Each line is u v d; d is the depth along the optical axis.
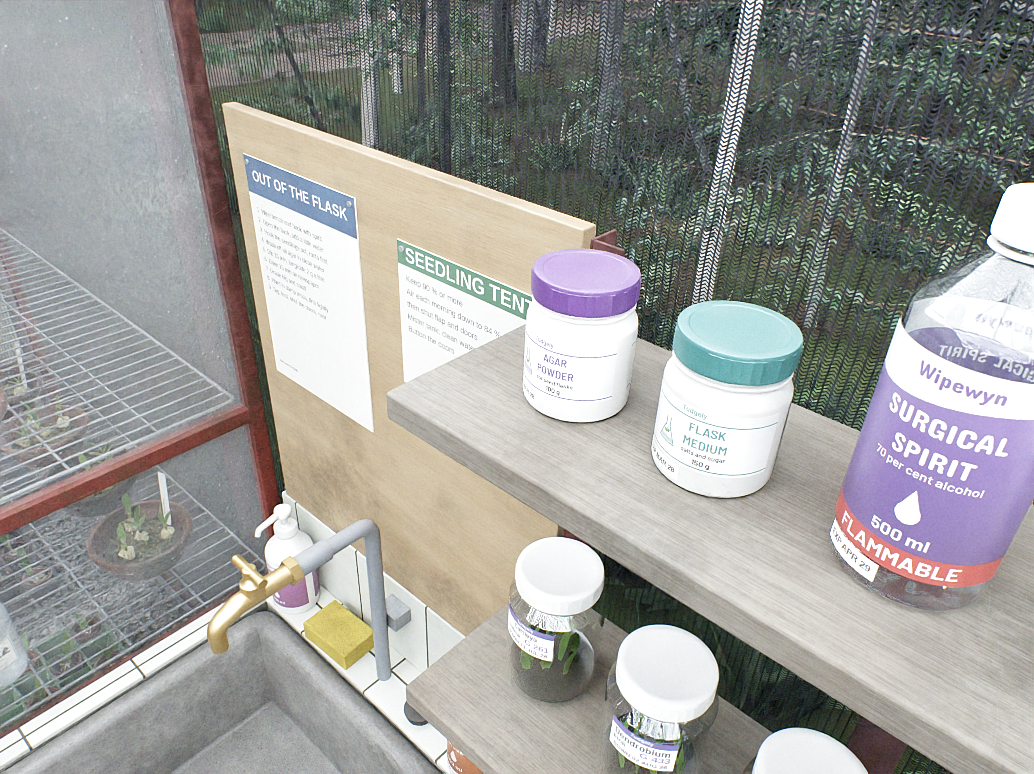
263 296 1.028
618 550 0.404
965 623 0.356
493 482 0.457
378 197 0.778
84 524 1.992
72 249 1.834
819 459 0.456
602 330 0.445
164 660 1.147
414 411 0.486
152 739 1.132
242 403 1.202
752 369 0.378
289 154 0.857
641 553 0.392
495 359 0.539
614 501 0.418
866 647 0.342
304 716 1.215
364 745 1.076
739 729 0.640
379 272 0.827
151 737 1.129
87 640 1.641
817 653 0.340
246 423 1.199
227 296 1.091
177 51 0.924
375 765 1.077
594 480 0.432
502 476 0.448
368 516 1.069
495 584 0.912
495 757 0.612
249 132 0.895
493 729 0.632
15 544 1.855
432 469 0.908
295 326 0.996
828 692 0.344
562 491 0.423
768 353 0.379
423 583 1.035
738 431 0.395
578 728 0.636
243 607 0.851
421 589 1.045
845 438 0.475
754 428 0.395
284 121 0.856
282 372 1.073
